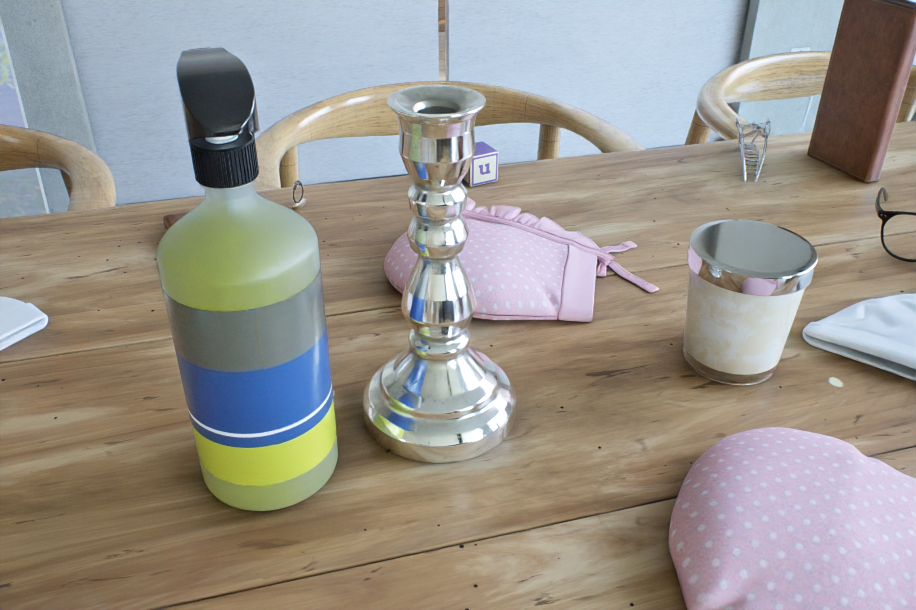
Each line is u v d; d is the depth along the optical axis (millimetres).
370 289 730
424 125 454
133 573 468
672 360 643
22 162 1195
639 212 862
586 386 615
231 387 451
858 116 916
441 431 538
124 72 2407
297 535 492
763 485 472
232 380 448
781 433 519
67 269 757
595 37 2745
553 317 684
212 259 418
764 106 2981
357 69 2586
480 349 654
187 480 531
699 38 2849
